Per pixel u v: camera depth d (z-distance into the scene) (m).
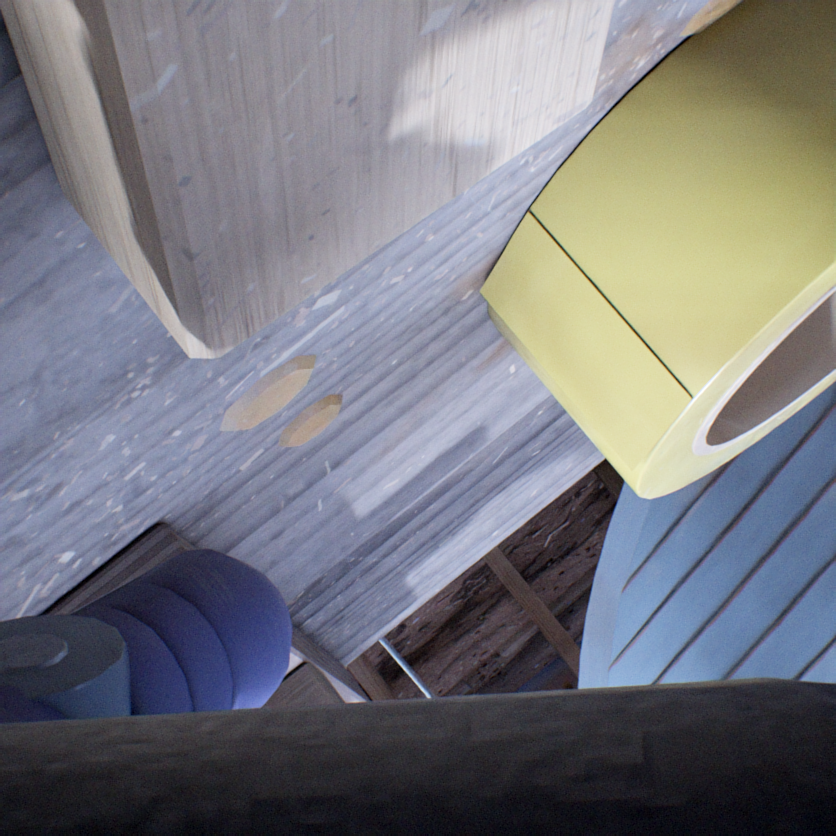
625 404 0.320
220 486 0.332
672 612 2.841
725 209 0.299
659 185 0.304
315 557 0.418
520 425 0.447
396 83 0.173
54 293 0.228
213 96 0.152
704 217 0.301
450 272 0.321
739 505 2.788
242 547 0.373
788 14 0.304
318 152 0.174
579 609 6.923
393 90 0.174
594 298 0.315
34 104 0.186
